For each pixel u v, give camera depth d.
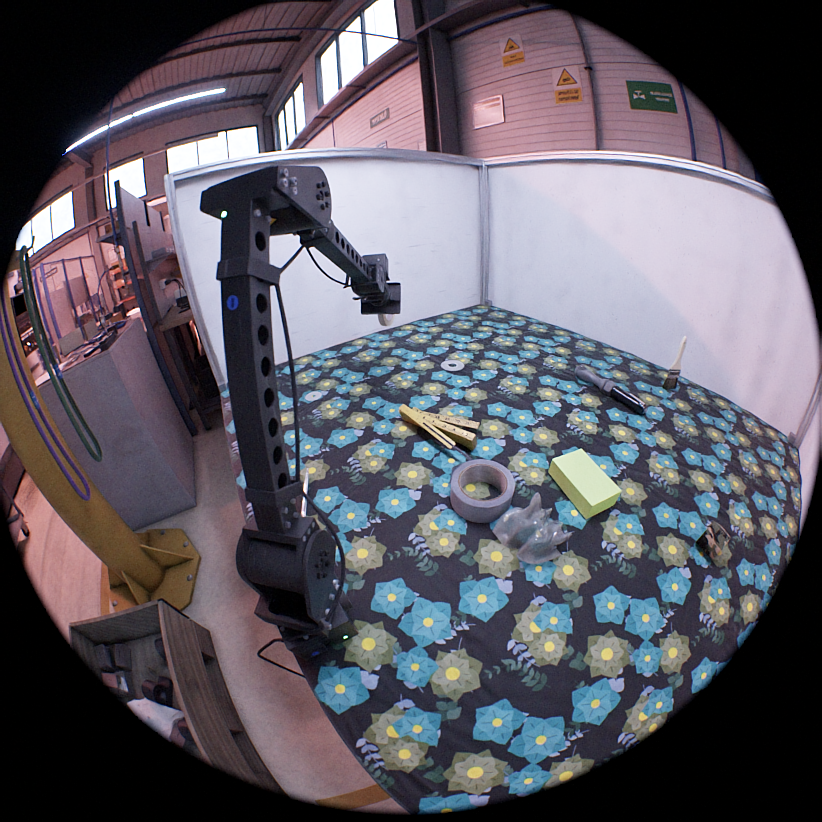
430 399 0.808
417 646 0.318
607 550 0.395
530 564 0.403
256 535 0.266
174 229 0.660
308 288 1.021
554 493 0.512
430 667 0.292
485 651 0.303
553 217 1.021
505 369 0.919
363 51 2.172
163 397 1.571
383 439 0.684
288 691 0.717
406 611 0.363
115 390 1.002
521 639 0.308
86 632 0.488
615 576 0.354
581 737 0.167
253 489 0.253
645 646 0.246
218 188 0.199
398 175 1.002
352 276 0.578
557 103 1.205
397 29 1.634
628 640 0.264
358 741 0.206
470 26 1.182
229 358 0.230
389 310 0.836
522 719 0.214
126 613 0.604
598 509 0.448
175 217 0.646
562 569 0.386
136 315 2.269
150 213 1.957
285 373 1.005
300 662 0.296
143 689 0.423
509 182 1.108
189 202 0.671
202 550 1.218
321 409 0.803
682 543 0.361
